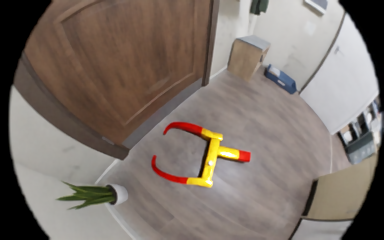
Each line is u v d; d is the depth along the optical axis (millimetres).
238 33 817
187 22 379
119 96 382
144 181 566
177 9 285
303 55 748
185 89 790
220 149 629
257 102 930
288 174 568
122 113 451
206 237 384
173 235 386
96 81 255
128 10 166
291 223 325
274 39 939
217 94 955
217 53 801
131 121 528
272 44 1021
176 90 711
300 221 299
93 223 180
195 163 646
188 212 482
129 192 513
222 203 511
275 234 312
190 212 482
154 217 446
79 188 191
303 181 507
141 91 473
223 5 409
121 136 522
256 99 950
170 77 579
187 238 379
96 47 179
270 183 553
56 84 111
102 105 328
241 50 860
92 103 283
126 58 303
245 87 1033
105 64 247
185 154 674
